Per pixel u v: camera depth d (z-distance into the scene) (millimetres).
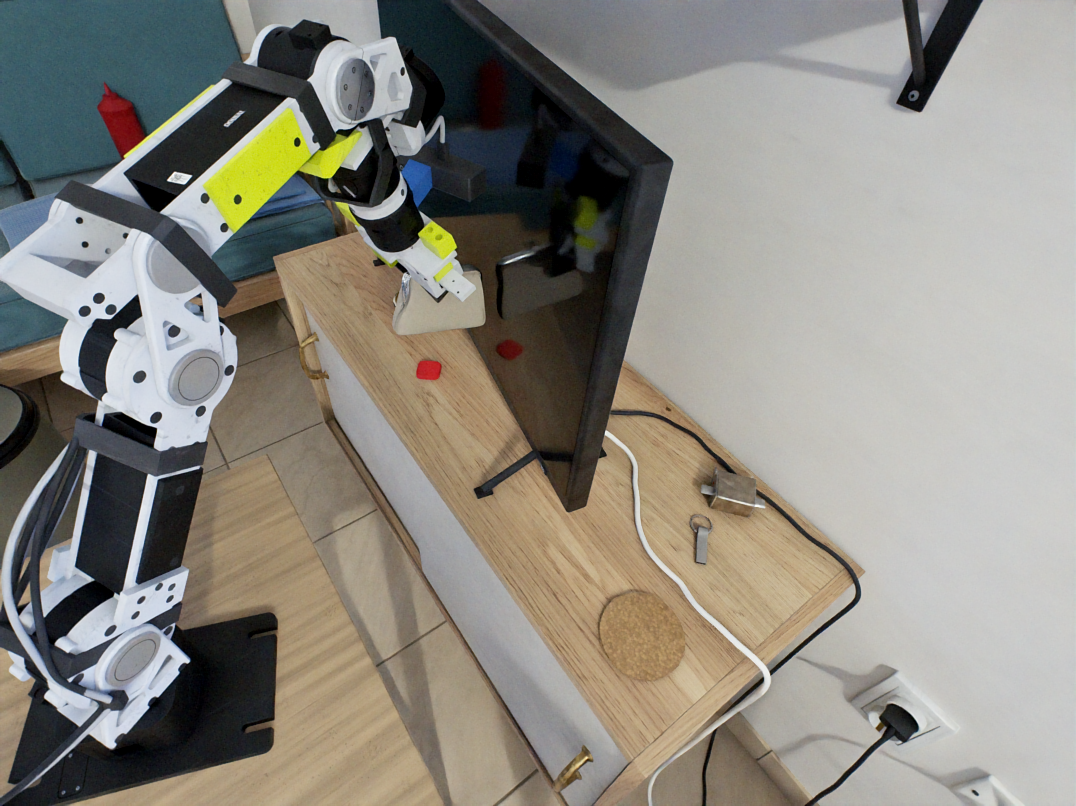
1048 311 471
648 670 621
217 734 533
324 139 431
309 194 1597
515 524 736
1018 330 493
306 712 557
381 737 546
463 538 797
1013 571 578
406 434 823
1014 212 464
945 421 573
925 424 590
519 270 626
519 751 1110
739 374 767
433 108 548
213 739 530
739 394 781
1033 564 560
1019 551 566
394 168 530
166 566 444
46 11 1461
